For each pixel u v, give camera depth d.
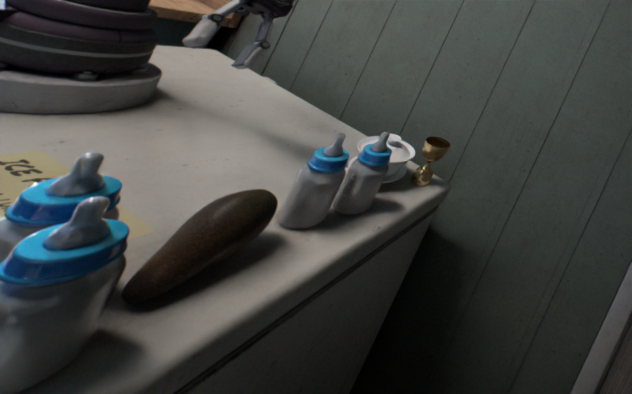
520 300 0.704
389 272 0.537
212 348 0.258
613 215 0.692
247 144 0.482
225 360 0.285
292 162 0.489
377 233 0.437
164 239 0.307
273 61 0.824
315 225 0.399
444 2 0.776
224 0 0.821
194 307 0.268
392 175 0.551
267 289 0.306
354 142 0.619
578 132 0.714
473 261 0.723
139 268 0.277
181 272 0.266
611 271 0.684
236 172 0.423
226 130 0.490
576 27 0.731
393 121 0.771
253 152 0.472
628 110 0.703
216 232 0.289
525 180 0.719
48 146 0.343
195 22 0.754
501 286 0.711
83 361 0.215
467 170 0.739
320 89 0.802
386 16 0.791
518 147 0.728
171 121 0.457
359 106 0.785
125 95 0.432
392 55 0.784
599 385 0.672
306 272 0.339
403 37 0.783
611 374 0.639
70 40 0.381
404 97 0.772
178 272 0.265
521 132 0.730
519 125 0.731
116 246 0.208
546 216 0.709
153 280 0.253
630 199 0.689
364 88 0.787
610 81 0.713
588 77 0.719
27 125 0.355
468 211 0.732
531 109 0.731
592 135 0.709
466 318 0.716
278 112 0.600
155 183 0.357
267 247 0.345
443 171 0.746
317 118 0.642
